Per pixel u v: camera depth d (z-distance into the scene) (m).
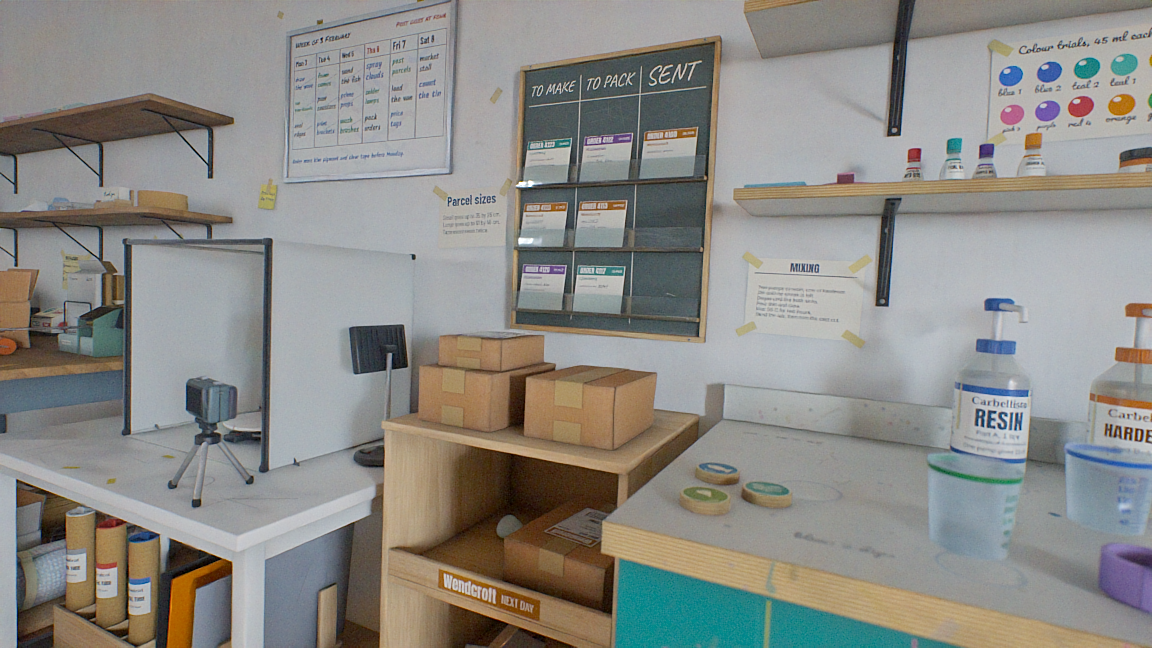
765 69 1.157
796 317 1.142
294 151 1.760
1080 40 0.939
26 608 1.603
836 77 1.101
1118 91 0.920
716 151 1.205
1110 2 0.892
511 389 1.029
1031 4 0.908
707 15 1.206
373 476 1.159
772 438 1.028
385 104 1.594
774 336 1.163
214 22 1.925
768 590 0.548
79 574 1.391
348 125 1.658
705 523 0.628
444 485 1.188
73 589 1.388
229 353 1.590
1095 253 0.939
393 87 1.580
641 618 0.629
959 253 1.021
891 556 0.565
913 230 1.052
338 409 1.308
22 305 1.771
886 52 1.063
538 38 1.384
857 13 0.959
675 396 1.257
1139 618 0.469
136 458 1.208
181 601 1.197
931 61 1.033
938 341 1.039
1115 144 0.925
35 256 2.510
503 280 1.446
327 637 1.440
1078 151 0.946
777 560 0.546
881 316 1.078
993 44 0.990
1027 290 0.980
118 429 1.426
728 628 0.587
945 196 0.876
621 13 1.289
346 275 1.305
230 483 1.085
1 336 1.734
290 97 1.762
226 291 1.572
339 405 1.310
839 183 0.960
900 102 1.051
